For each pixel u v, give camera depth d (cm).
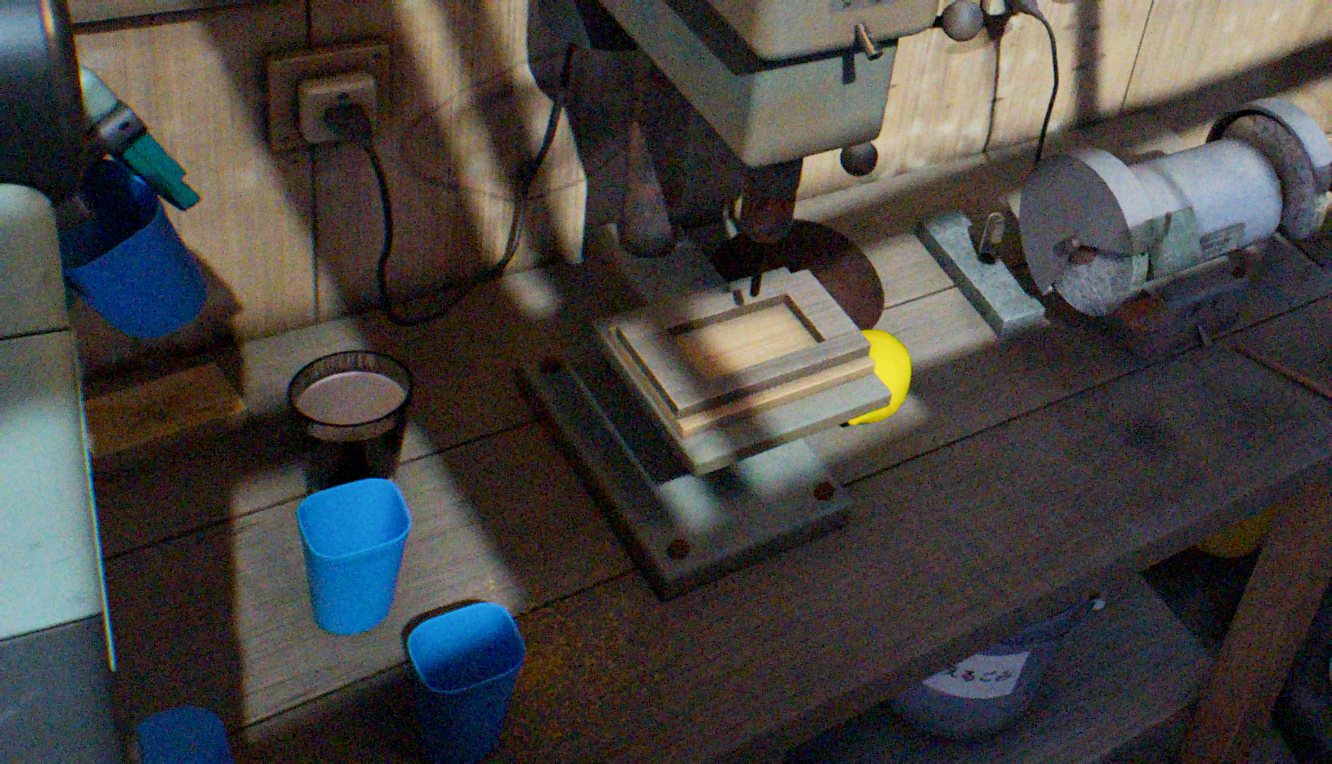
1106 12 194.2
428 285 154.8
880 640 136.6
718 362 131.1
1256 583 200.9
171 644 122.6
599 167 159.2
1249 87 223.1
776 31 106.5
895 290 170.8
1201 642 245.8
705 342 132.5
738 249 162.8
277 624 125.6
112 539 128.1
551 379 146.1
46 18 52.1
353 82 134.1
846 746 198.6
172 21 126.0
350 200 144.3
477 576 132.5
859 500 147.6
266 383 142.5
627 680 128.4
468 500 137.9
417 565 132.1
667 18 118.5
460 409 145.1
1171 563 256.3
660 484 139.9
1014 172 192.3
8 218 53.0
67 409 55.1
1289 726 230.8
